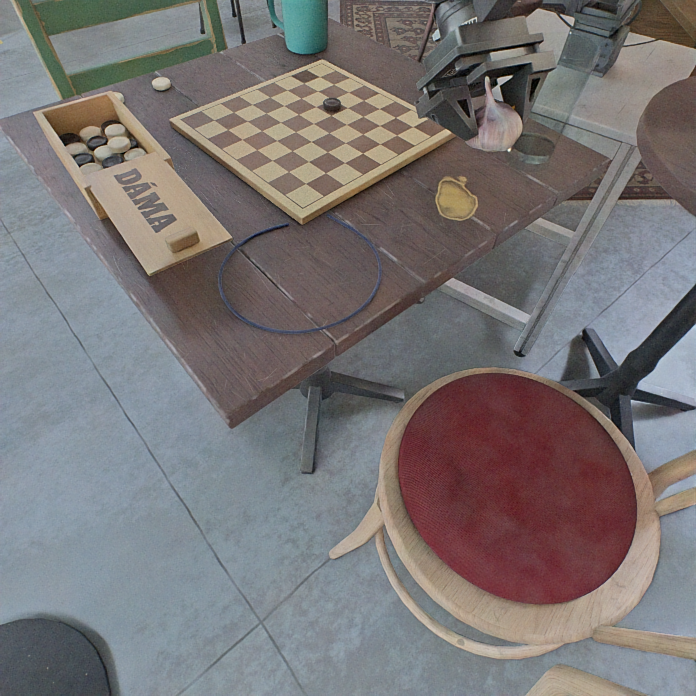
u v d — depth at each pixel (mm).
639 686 904
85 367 1303
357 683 896
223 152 624
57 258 1552
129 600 970
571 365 1345
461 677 906
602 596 582
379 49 850
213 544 1038
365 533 779
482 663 920
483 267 1574
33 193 1750
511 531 597
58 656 899
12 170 1831
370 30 2690
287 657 918
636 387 1167
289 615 960
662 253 1636
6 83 2237
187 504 1088
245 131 656
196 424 1208
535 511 613
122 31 2615
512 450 661
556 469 647
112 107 656
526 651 700
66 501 1085
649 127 711
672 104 754
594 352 1315
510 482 634
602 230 1701
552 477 639
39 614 951
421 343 1379
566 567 573
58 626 929
